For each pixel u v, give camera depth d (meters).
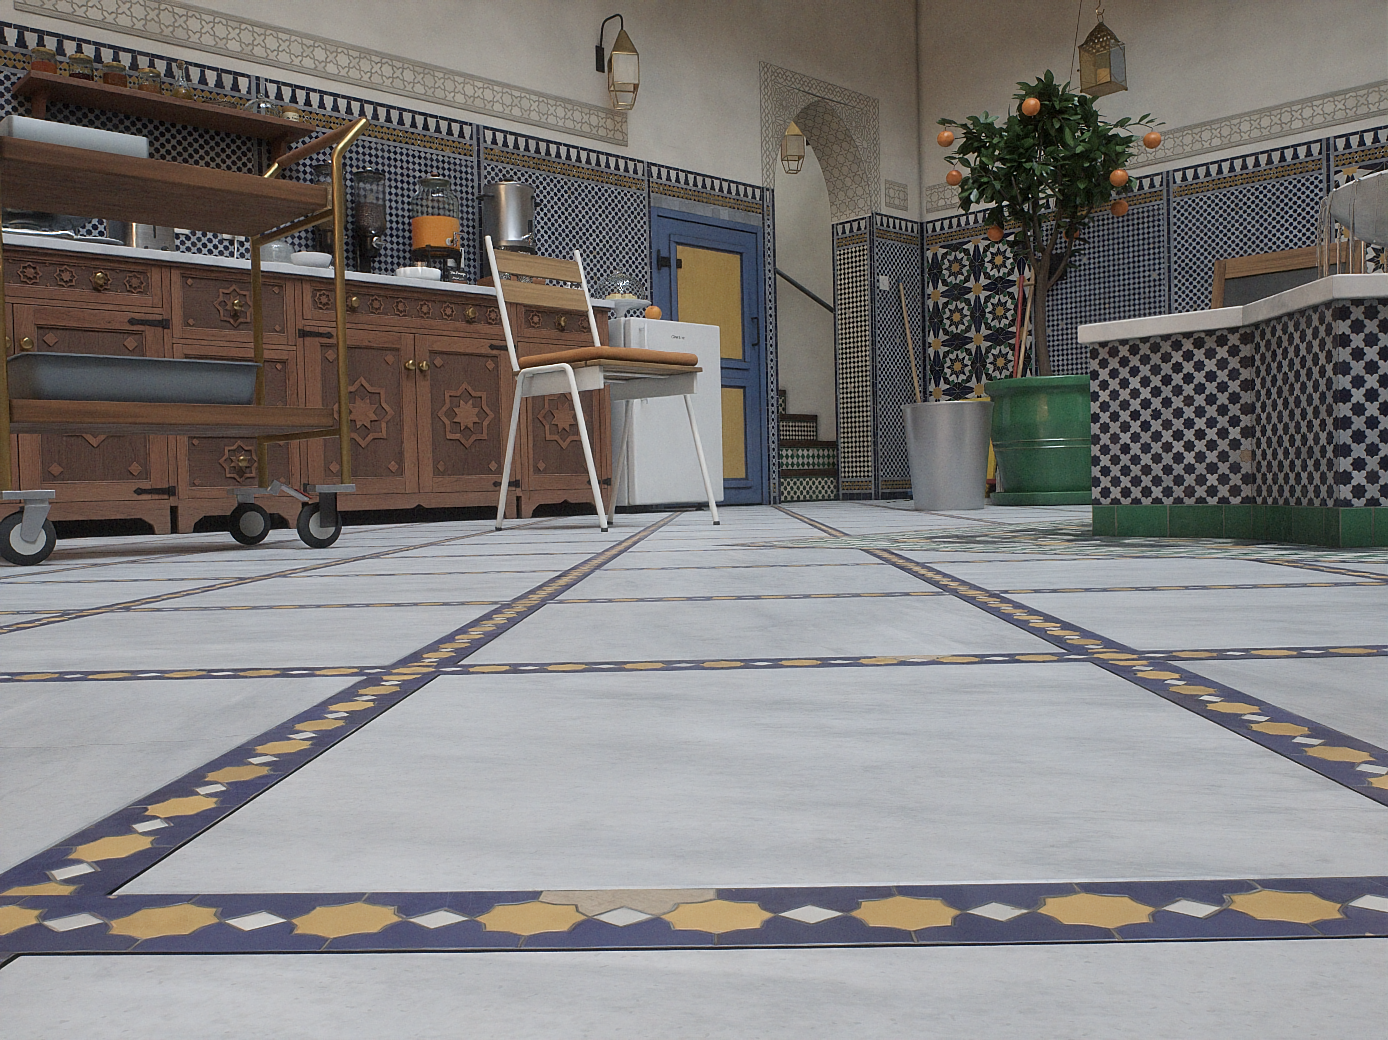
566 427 4.918
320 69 4.723
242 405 2.430
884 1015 0.258
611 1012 0.263
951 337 7.323
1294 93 5.825
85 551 2.702
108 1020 0.264
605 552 2.139
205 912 0.332
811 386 8.159
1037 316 4.978
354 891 0.348
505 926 0.317
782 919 0.317
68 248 3.594
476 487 4.620
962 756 0.498
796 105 6.646
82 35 4.122
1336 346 1.759
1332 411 1.775
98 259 3.673
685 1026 0.256
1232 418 2.077
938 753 0.505
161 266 3.805
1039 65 6.818
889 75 7.225
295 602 1.287
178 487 3.846
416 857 0.378
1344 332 1.752
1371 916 0.307
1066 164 4.817
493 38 5.281
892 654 0.798
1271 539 1.987
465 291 4.554
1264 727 0.540
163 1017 0.265
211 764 0.517
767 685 0.687
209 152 4.426
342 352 2.555
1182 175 6.244
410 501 4.425
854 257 7.211
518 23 5.372
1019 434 4.819
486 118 5.260
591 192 5.662
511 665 0.790
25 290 3.534
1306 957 0.282
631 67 5.520
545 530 3.339
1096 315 6.628
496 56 5.293
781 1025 0.255
